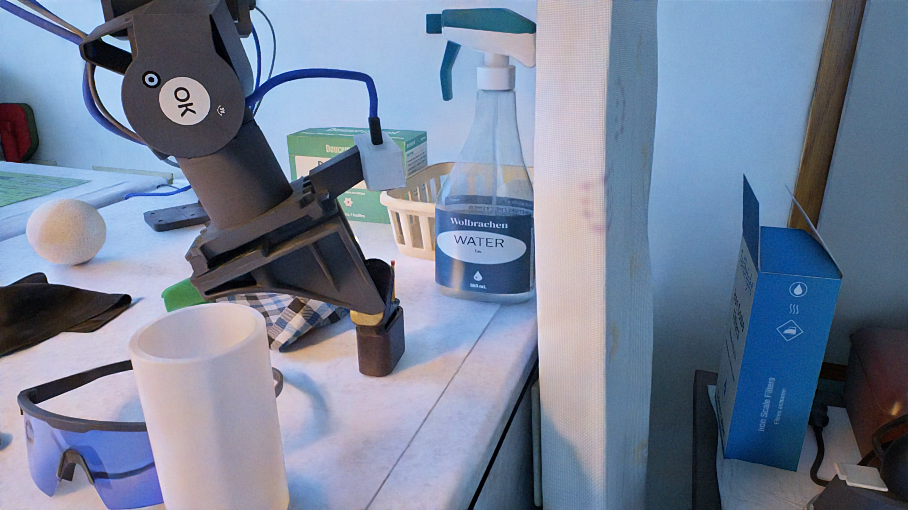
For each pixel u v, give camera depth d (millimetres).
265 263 397
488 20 511
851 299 840
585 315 424
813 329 619
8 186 979
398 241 707
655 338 992
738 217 885
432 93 975
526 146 953
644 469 722
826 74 774
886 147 765
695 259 927
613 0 359
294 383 468
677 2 817
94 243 677
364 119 1031
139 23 299
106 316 571
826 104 785
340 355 505
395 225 699
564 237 415
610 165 395
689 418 1021
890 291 820
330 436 409
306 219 418
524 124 942
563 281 427
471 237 565
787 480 665
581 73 374
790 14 780
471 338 529
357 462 385
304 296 423
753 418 671
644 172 649
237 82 318
